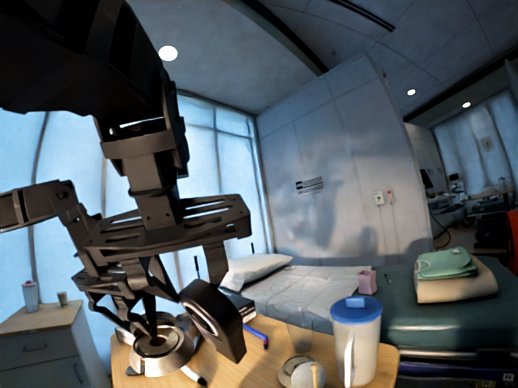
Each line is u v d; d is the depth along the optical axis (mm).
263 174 2509
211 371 297
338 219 1749
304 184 2055
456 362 235
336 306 281
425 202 1156
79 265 864
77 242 139
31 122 714
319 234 1898
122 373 240
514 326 154
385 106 1383
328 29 1699
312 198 1976
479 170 2522
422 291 469
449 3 918
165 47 1220
